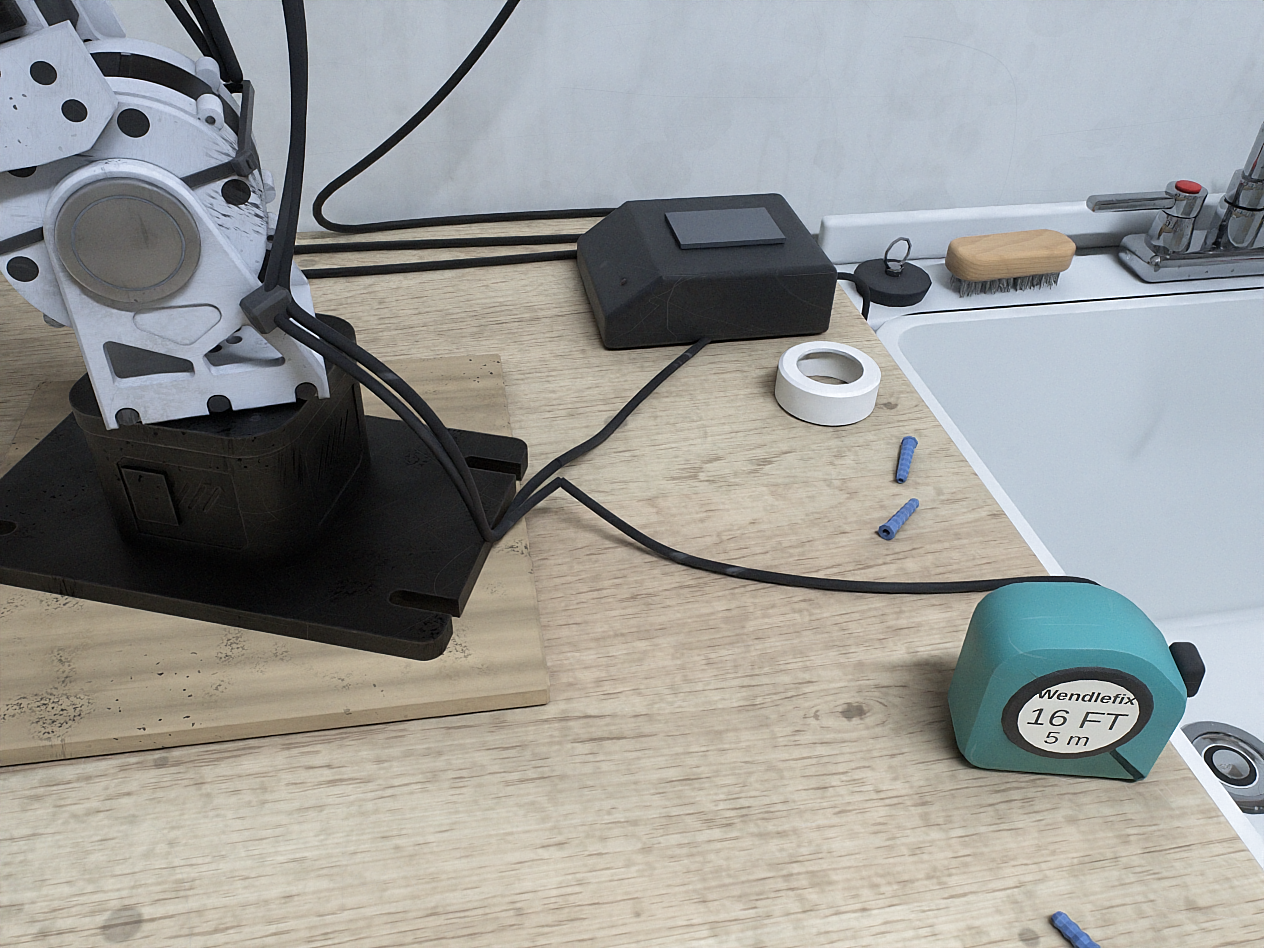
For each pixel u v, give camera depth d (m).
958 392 0.741
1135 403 0.780
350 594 0.404
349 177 0.627
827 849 0.351
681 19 0.658
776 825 0.357
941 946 0.326
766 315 0.588
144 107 0.318
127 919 0.324
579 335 0.598
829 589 0.446
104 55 0.342
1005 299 0.731
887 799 0.366
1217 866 0.350
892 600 0.442
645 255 0.585
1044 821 0.362
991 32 0.702
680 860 0.346
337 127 0.658
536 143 0.688
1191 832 0.360
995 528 0.480
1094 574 0.879
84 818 0.350
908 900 0.337
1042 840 0.356
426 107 0.606
